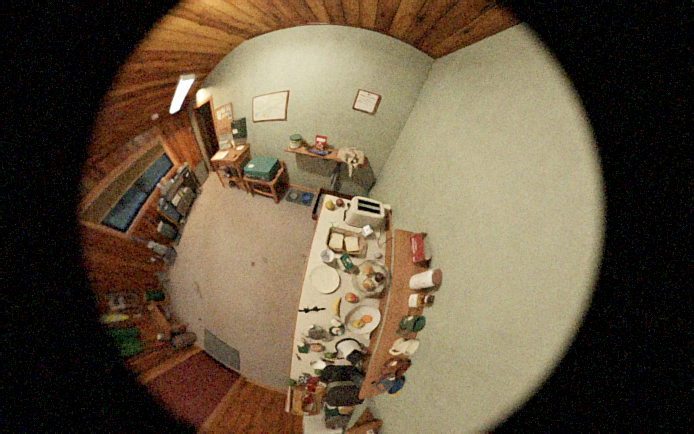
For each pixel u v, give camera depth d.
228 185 1.921
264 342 0.720
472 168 0.274
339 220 1.060
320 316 0.643
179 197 0.766
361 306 0.686
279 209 1.964
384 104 0.881
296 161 1.748
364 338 0.567
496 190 0.144
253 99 0.746
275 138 1.398
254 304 1.086
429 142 0.626
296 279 1.498
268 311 1.107
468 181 0.312
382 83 0.647
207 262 1.040
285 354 0.691
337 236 0.950
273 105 0.922
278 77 0.566
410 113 0.866
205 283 0.809
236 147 1.381
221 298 0.852
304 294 0.712
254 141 1.402
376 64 0.436
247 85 0.508
